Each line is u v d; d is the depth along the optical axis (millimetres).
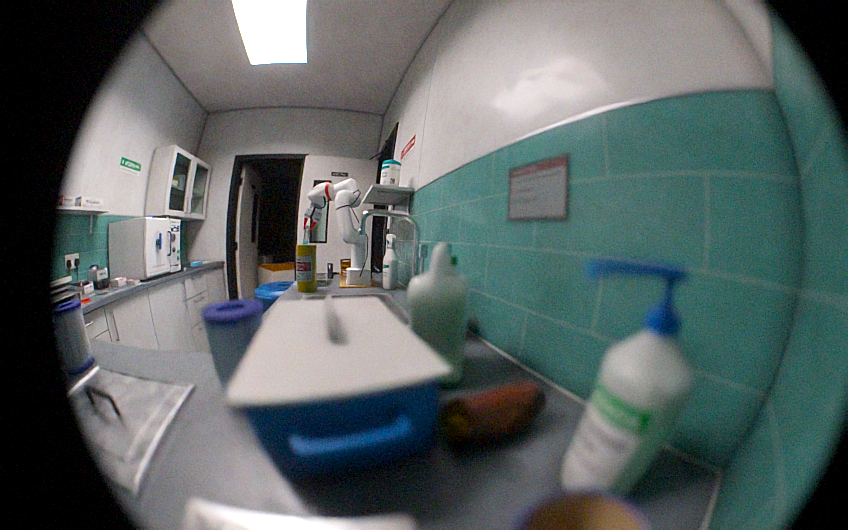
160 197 690
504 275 506
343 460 162
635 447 115
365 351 225
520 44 396
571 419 281
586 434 158
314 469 145
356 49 1128
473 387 371
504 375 415
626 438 121
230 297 1771
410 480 178
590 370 315
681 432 168
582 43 256
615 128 254
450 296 340
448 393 349
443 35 838
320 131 2008
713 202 153
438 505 151
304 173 1927
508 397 264
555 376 377
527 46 378
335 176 2098
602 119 270
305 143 1956
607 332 295
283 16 522
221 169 1466
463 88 659
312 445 116
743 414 97
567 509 93
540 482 178
